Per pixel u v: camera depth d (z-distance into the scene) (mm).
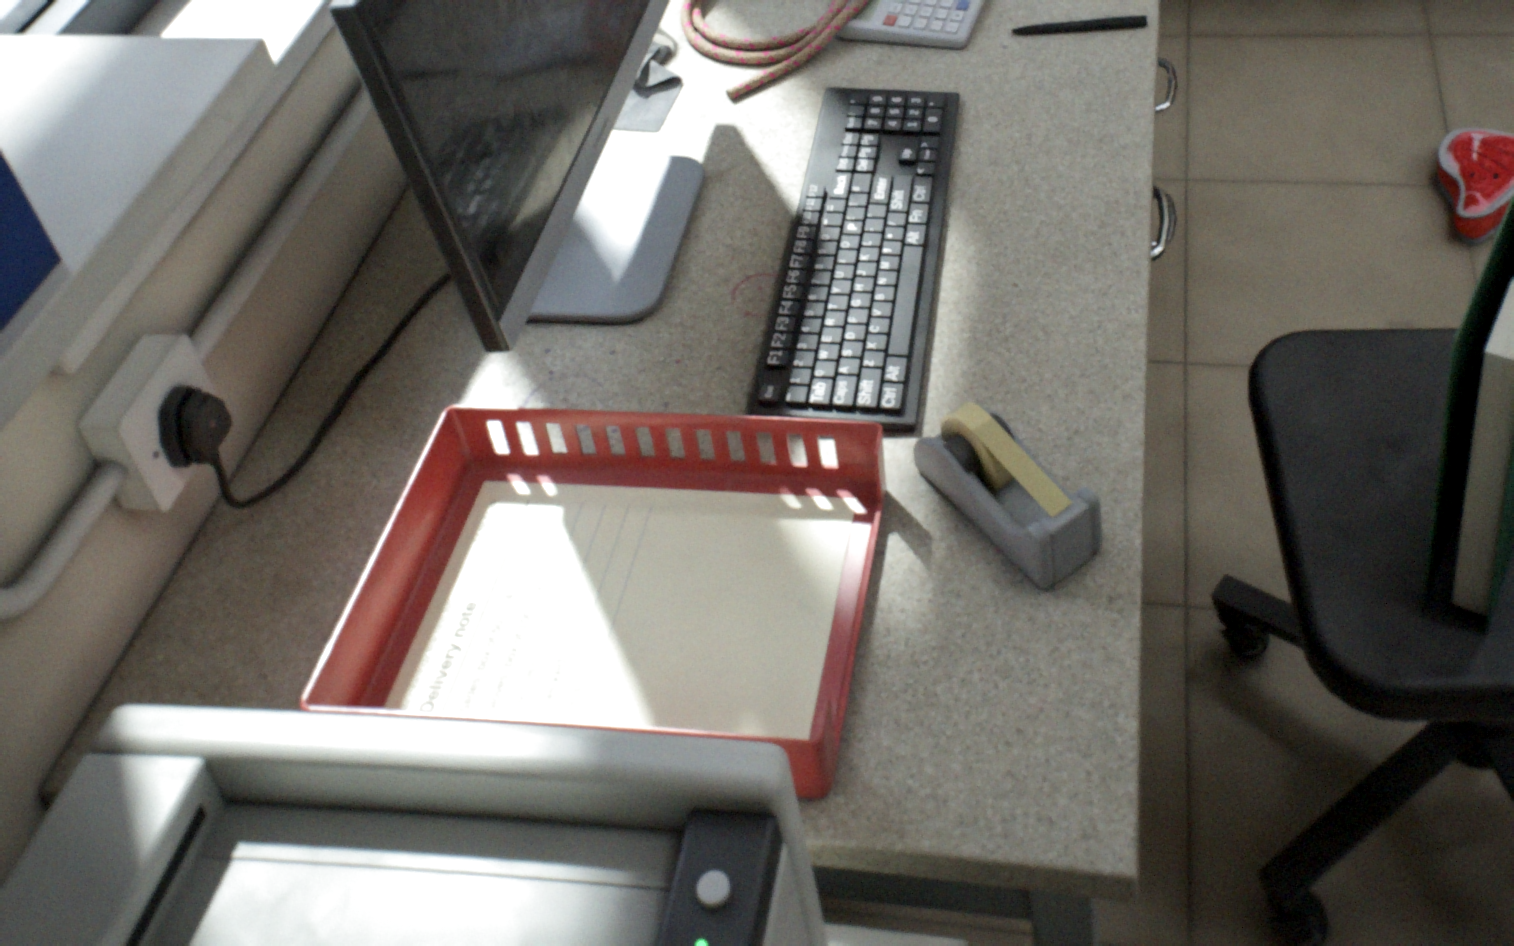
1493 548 1399
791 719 1114
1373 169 2630
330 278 1498
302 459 1348
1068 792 1059
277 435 1384
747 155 1606
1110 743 1081
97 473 1188
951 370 1349
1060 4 1750
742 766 861
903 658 1145
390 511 1304
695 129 1649
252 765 910
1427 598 1473
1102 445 1271
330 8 1092
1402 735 1888
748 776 857
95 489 1176
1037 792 1061
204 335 1289
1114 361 1338
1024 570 1181
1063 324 1376
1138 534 1204
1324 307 2406
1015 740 1089
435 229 1199
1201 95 2828
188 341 1239
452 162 1195
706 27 1771
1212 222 2573
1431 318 2368
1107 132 1570
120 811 894
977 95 1640
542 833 892
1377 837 1804
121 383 1206
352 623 1157
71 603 1182
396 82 1129
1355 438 1624
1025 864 1028
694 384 1371
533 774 878
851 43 1737
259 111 1339
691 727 1118
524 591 1221
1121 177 1516
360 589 1167
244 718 924
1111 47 1678
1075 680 1118
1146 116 1583
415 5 1158
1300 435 1633
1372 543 1529
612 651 1172
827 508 1247
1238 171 2662
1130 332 1361
